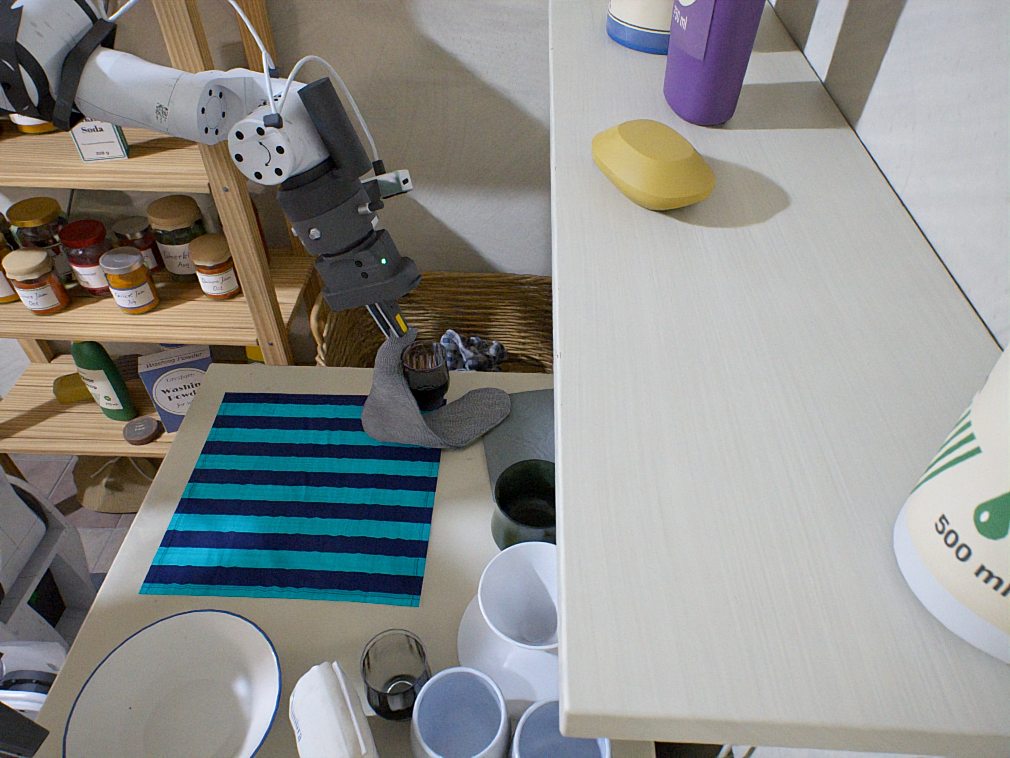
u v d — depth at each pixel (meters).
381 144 1.416
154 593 0.750
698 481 0.272
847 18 0.504
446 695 0.649
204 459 0.876
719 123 0.481
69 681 0.687
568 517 0.260
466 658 0.698
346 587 0.755
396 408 0.904
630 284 0.360
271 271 1.501
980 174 0.351
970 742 0.214
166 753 0.637
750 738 0.219
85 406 1.688
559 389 0.307
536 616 0.707
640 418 0.295
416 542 0.794
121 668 0.661
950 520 0.215
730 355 0.323
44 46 0.706
